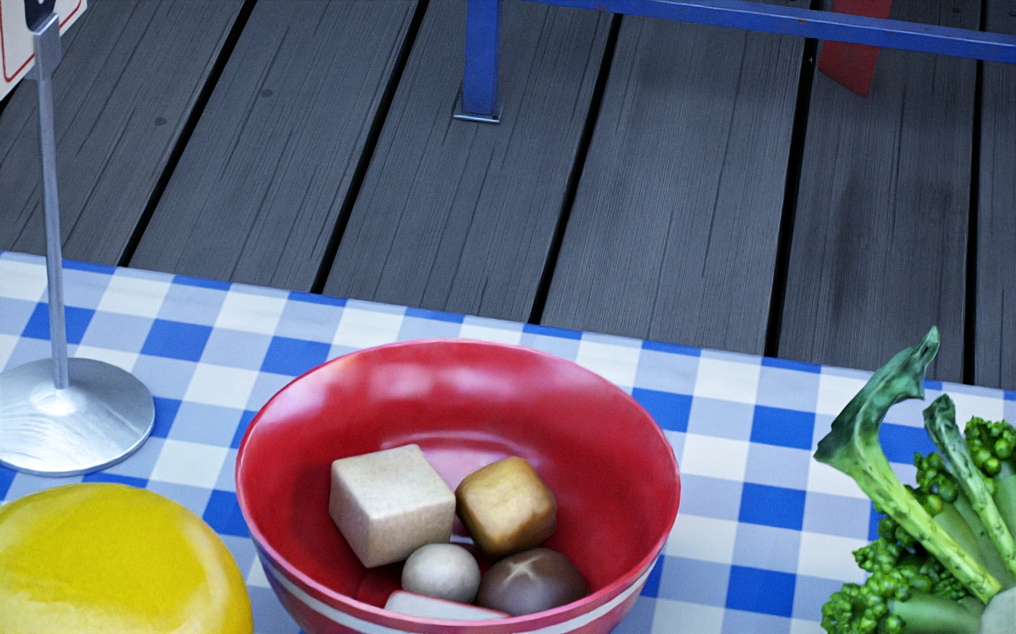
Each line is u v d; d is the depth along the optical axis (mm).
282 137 2615
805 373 1126
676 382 1118
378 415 1019
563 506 1015
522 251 2485
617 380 1117
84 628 859
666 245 2506
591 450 1011
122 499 901
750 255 2501
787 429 1097
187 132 2634
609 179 2589
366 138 2625
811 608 1012
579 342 1135
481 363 1019
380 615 896
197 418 1082
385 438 1023
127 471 1054
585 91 2711
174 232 2479
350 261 2458
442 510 982
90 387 1075
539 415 1020
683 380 1119
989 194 2600
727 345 2389
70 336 1120
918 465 923
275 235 2484
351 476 985
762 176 2607
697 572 1024
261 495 971
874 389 930
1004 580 881
